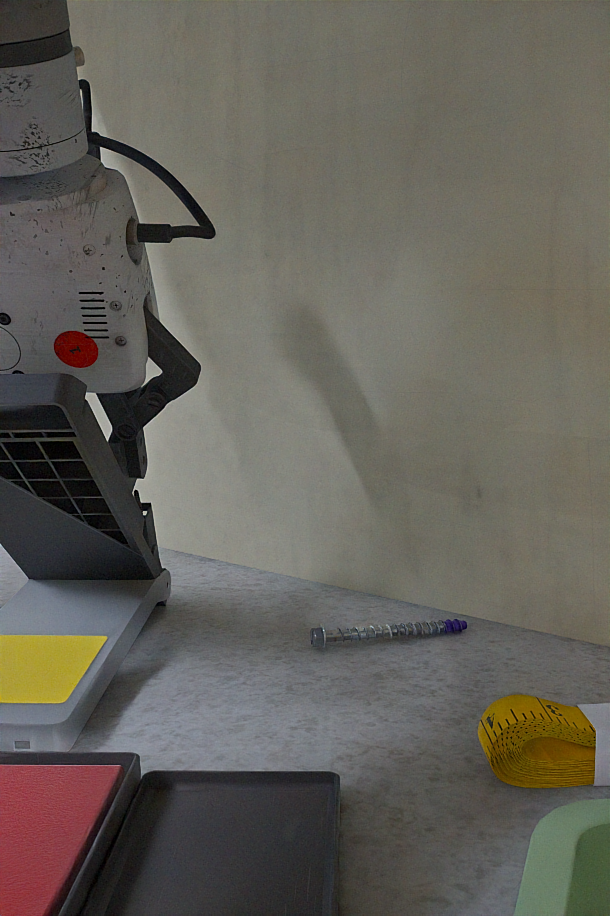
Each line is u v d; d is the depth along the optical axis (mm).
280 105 526
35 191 361
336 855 263
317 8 499
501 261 451
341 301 519
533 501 461
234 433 591
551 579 461
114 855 268
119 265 382
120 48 605
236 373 582
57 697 361
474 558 488
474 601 493
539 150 430
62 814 279
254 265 558
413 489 507
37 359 409
